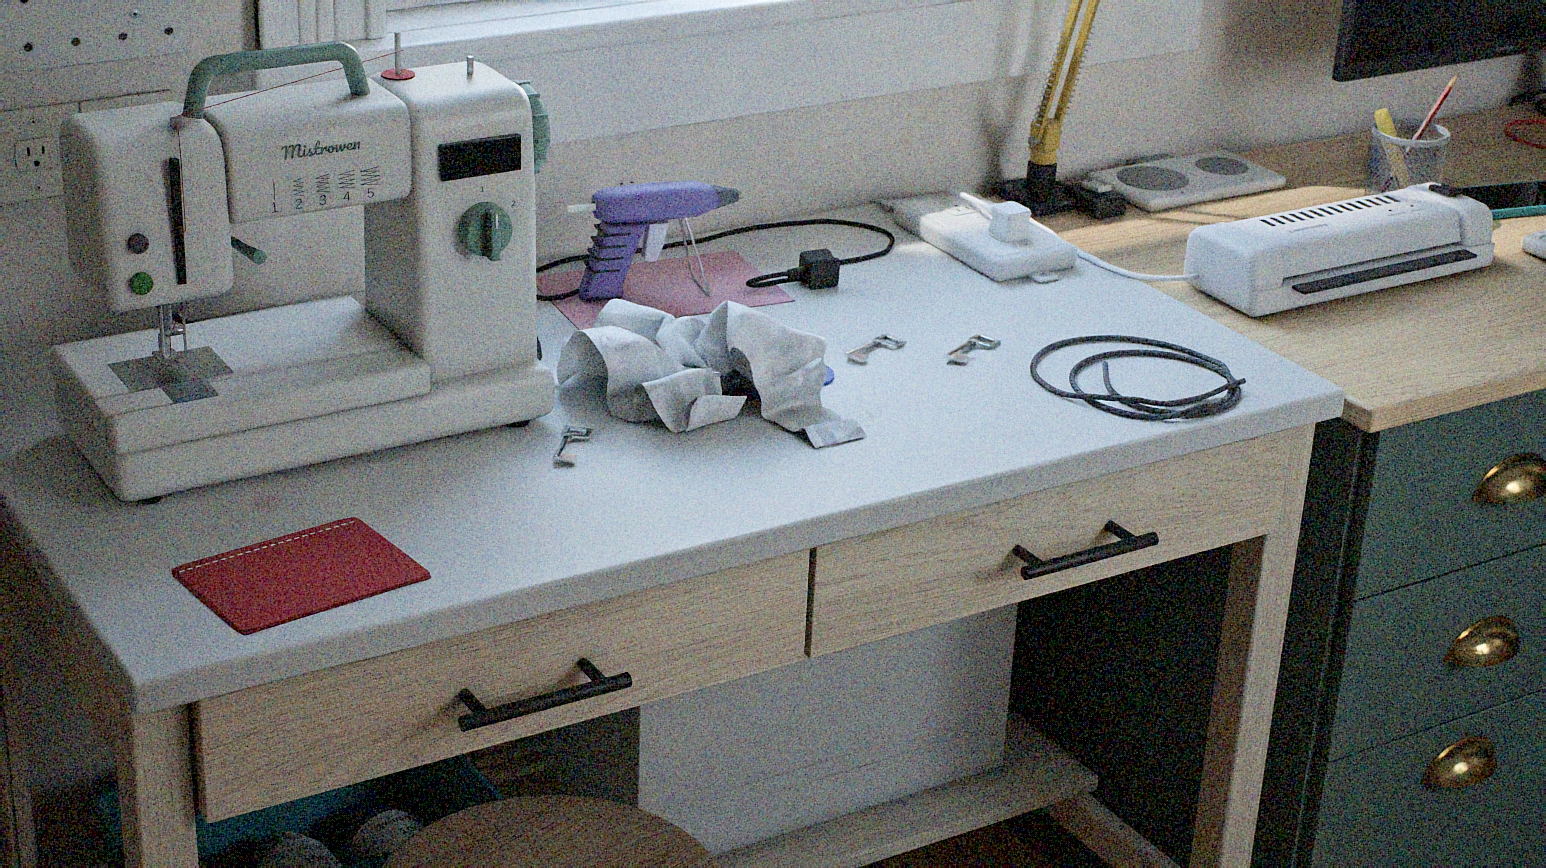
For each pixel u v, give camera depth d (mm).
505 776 2691
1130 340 2321
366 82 1979
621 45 2418
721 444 2086
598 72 2416
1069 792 2676
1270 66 2909
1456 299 2499
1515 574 2475
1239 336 2348
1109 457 2118
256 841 2446
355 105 1956
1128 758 2704
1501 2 2794
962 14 2620
